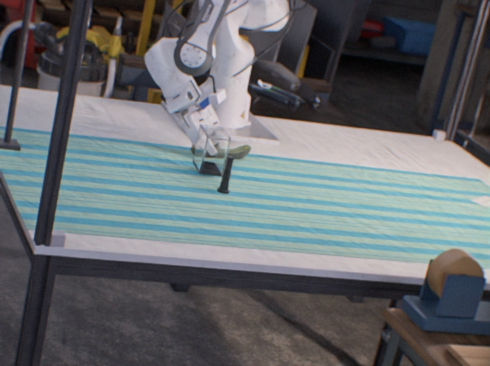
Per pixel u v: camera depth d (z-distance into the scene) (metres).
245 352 4.559
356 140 4.054
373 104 8.494
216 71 3.800
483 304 2.912
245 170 3.520
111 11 8.043
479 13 4.126
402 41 9.369
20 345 2.833
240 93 3.819
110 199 3.086
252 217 3.171
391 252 3.137
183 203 3.165
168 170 3.384
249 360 4.505
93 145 3.455
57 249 2.744
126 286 4.891
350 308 5.134
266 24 3.754
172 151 3.548
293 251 3.006
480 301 2.926
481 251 3.281
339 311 5.083
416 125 8.175
